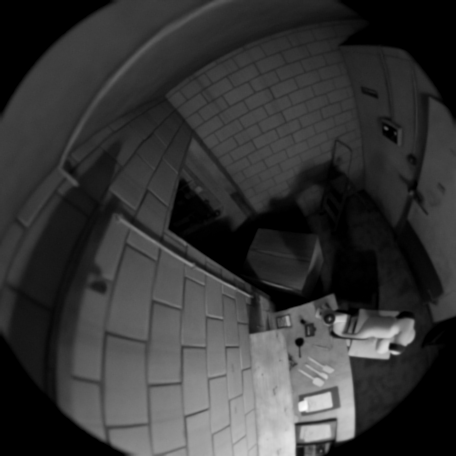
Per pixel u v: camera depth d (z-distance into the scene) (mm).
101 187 490
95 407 149
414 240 1094
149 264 574
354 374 1052
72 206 372
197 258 850
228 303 916
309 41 842
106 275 404
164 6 86
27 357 92
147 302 492
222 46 613
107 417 149
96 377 215
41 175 247
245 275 1910
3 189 100
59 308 237
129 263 498
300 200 2469
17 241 184
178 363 455
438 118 301
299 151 1857
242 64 1115
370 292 1530
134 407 230
